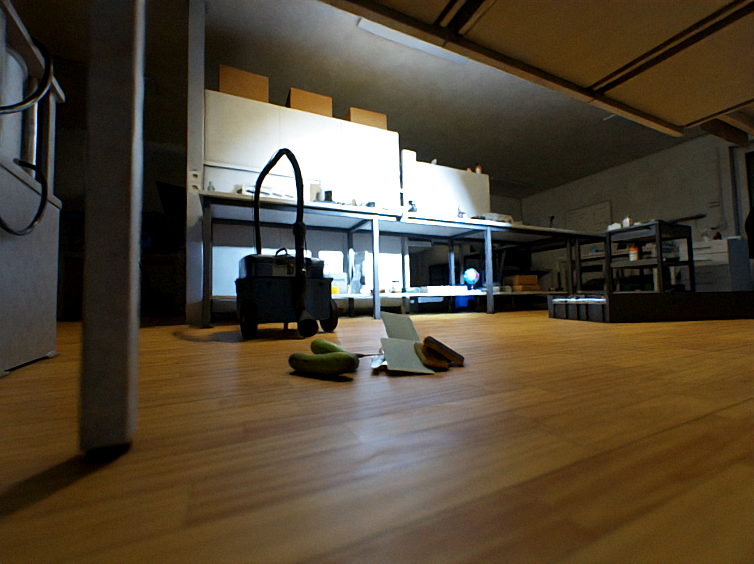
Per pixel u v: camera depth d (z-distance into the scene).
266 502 0.250
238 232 2.705
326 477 0.284
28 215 0.844
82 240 4.406
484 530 0.215
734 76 0.707
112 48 0.345
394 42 3.109
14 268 0.777
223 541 0.210
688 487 0.258
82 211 4.471
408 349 0.763
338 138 3.137
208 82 3.616
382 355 0.808
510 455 0.316
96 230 0.331
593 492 0.254
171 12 2.738
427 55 3.284
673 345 0.959
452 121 4.523
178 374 0.710
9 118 0.832
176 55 3.213
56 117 4.223
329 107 3.180
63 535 0.219
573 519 0.224
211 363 0.831
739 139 1.184
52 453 0.342
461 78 3.640
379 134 3.334
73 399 0.537
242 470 0.299
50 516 0.239
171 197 3.852
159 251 4.828
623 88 0.740
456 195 3.720
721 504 0.236
